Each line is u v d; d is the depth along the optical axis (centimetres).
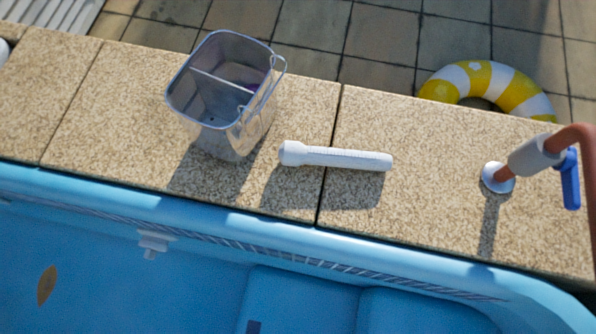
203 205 57.7
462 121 63.9
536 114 139.5
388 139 62.2
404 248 55.6
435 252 56.0
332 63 166.6
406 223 56.4
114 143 60.7
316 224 57.9
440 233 55.9
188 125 50.0
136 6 178.0
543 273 54.6
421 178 59.4
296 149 56.1
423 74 165.2
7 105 63.3
